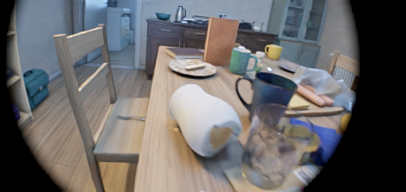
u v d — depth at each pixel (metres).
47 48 1.742
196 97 0.258
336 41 2.142
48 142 0.970
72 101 0.460
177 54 0.767
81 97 0.504
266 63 0.884
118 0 4.219
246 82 0.569
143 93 1.854
